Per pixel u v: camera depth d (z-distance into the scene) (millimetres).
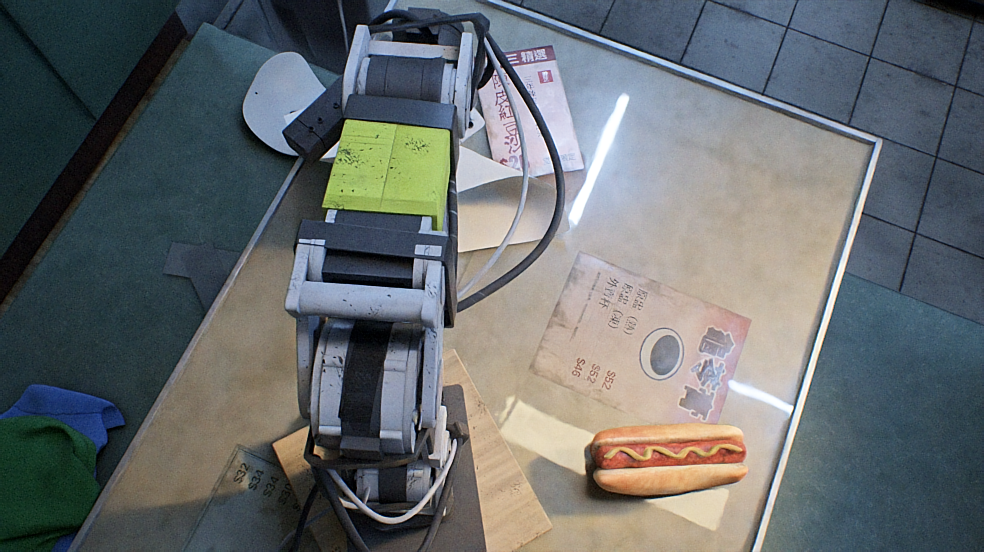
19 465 1046
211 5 1893
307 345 447
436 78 520
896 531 1078
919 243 1716
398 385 442
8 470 1044
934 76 1862
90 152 1290
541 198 882
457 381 816
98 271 1183
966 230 1729
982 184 1768
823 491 1094
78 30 1101
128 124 1342
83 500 1028
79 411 1092
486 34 564
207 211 1220
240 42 1325
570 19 1899
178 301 1170
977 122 1822
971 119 1824
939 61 1876
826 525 1079
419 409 492
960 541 1075
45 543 1028
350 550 750
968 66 1873
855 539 1073
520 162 918
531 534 767
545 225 884
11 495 1037
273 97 1275
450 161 529
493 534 766
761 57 1872
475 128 721
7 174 1081
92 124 1205
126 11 1178
